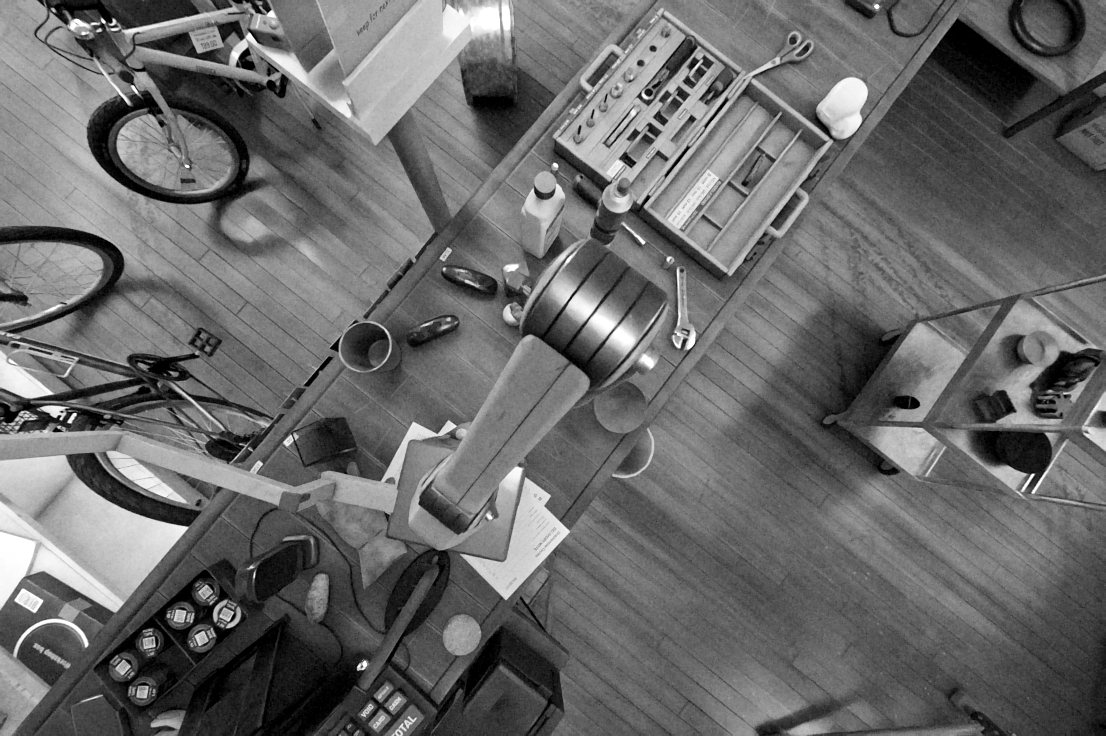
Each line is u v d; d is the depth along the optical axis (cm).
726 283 80.0
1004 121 183.0
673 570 161.8
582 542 161.2
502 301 77.9
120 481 93.8
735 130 81.0
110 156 126.7
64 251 161.7
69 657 97.5
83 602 100.7
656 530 162.8
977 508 168.8
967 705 157.6
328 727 70.8
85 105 166.5
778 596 162.8
